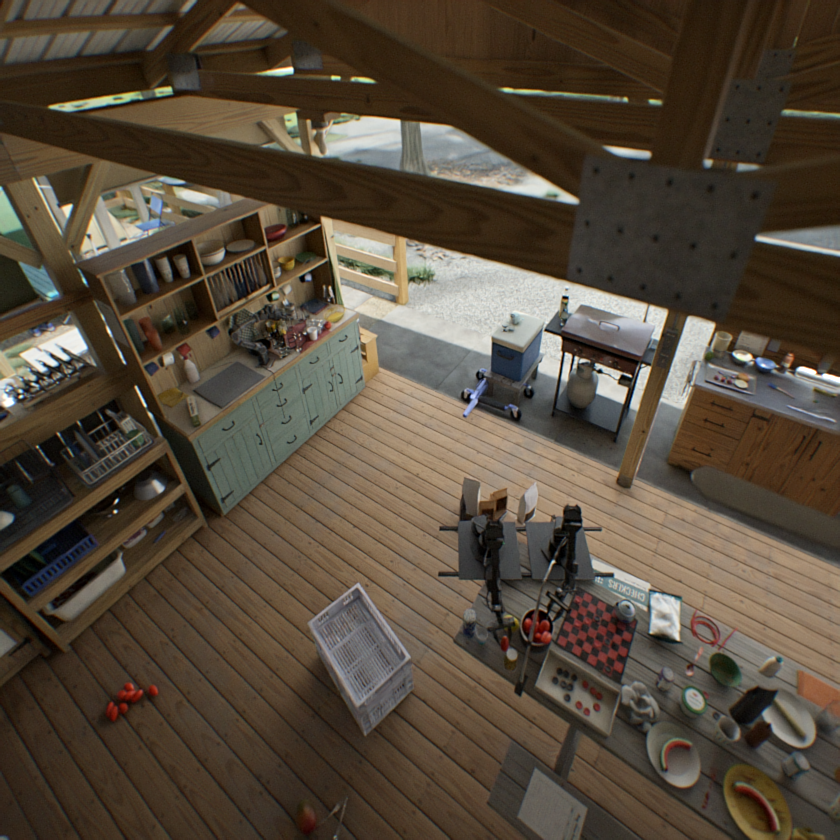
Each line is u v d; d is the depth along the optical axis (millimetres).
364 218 1222
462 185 1023
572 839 2053
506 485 4168
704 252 802
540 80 2946
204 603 3397
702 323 6109
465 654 3099
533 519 3890
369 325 6243
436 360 5608
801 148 1530
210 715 2855
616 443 4517
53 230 2810
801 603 3289
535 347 4887
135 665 3081
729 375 3743
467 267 7507
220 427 3593
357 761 2666
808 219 701
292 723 2815
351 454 4494
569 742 2241
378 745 2723
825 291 731
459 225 1065
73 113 1876
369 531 3840
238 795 2559
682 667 2275
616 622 2447
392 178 1107
